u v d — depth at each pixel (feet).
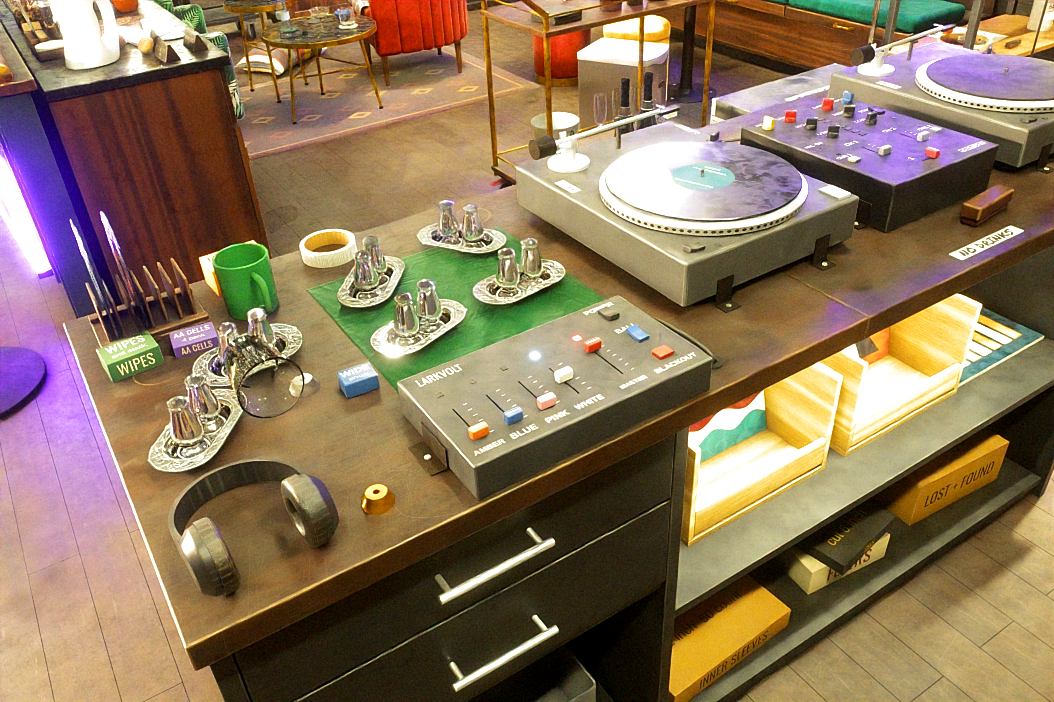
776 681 5.744
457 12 16.195
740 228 4.012
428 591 3.342
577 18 9.836
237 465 3.175
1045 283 6.324
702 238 4.030
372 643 3.303
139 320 4.177
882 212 4.575
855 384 5.191
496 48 18.484
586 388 3.340
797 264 4.381
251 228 9.072
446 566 3.331
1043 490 6.975
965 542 6.651
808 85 10.990
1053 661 5.771
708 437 5.417
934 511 6.642
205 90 8.185
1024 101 5.142
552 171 4.757
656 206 4.153
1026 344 6.350
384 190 12.626
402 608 3.304
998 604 6.166
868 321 3.968
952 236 4.548
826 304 4.059
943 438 5.593
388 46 15.796
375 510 3.054
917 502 6.417
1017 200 4.858
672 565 4.275
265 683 3.083
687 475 4.670
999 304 6.696
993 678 5.688
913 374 6.100
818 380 5.132
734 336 3.876
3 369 9.017
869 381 6.058
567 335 3.649
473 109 15.350
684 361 3.456
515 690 5.539
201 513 3.107
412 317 3.833
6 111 7.098
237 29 20.880
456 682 3.554
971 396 5.931
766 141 5.098
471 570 3.427
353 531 2.999
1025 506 6.929
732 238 4.017
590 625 4.177
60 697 5.896
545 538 3.597
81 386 8.904
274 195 12.661
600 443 3.320
